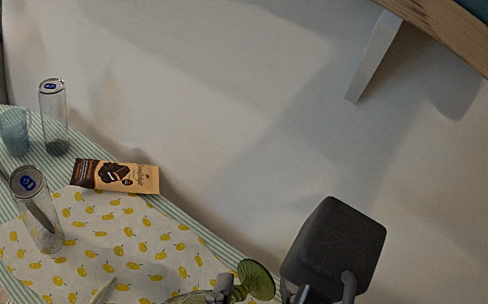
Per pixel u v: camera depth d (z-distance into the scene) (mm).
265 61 386
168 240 503
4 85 938
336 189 424
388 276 446
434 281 400
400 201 377
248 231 563
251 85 414
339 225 81
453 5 115
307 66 360
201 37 415
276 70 384
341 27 314
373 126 352
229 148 489
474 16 112
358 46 315
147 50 477
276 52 372
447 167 319
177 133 534
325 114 379
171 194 632
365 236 80
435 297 411
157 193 552
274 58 377
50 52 645
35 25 636
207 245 521
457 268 366
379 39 192
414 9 130
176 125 526
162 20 432
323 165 417
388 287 456
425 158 332
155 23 442
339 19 311
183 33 426
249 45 385
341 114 368
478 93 258
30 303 328
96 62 562
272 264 577
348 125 370
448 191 331
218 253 516
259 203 514
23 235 401
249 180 500
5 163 483
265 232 541
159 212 539
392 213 392
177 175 590
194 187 581
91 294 383
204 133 501
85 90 628
